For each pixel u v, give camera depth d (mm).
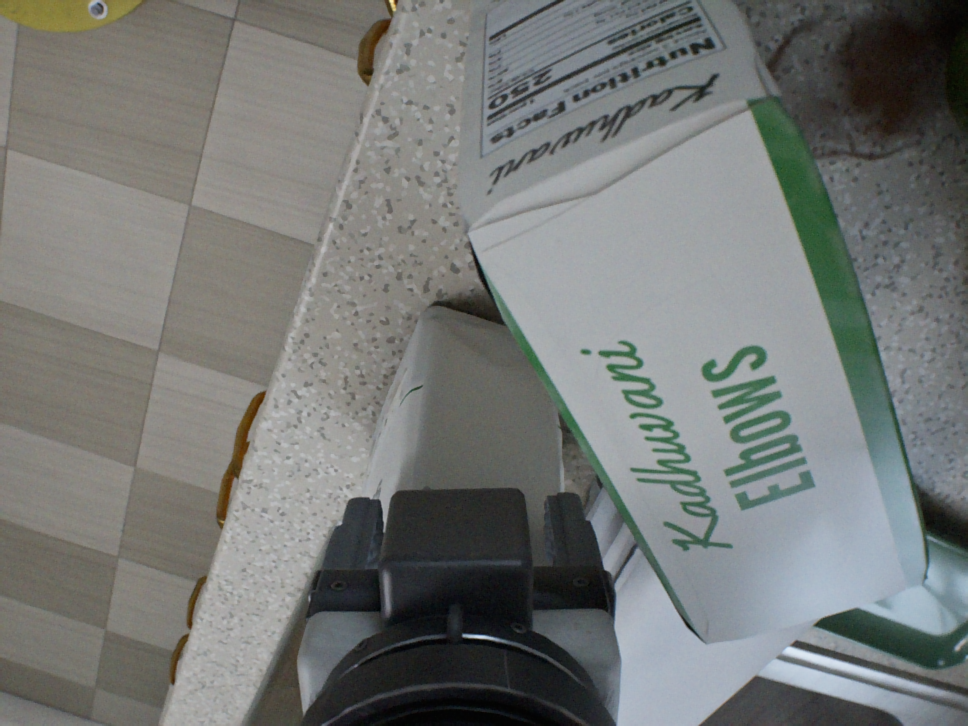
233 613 536
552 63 160
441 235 353
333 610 213
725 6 140
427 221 350
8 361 1672
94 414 1733
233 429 1709
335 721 165
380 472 339
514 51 176
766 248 132
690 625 194
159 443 1761
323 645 199
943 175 302
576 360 151
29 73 1282
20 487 1908
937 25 268
